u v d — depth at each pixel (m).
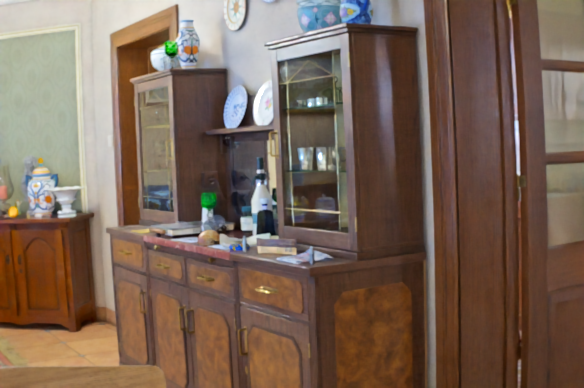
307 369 2.867
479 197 2.941
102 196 6.238
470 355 2.954
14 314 6.068
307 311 2.839
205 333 3.561
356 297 2.885
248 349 3.229
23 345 5.593
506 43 2.992
